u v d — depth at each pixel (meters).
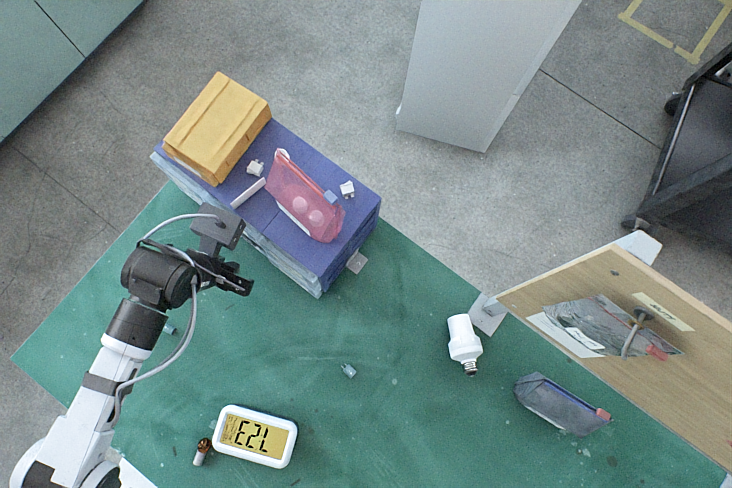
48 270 1.617
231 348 0.830
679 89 1.811
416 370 0.829
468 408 0.817
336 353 0.832
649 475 0.800
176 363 0.823
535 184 1.718
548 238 1.676
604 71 1.822
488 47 1.213
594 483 0.795
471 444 0.804
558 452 0.804
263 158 0.742
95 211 1.665
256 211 0.721
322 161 0.742
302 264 0.708
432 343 0.839
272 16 1.845
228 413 0.767
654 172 1.564
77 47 1.632
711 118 1.572
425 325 0.846
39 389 1.535
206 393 0.813
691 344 0.449
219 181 0.722
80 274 1.617
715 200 1.511
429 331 0.843
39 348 0.824
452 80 1.383
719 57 1.492
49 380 0.813
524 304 0.660
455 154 1.737
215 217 0.633
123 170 1.699
